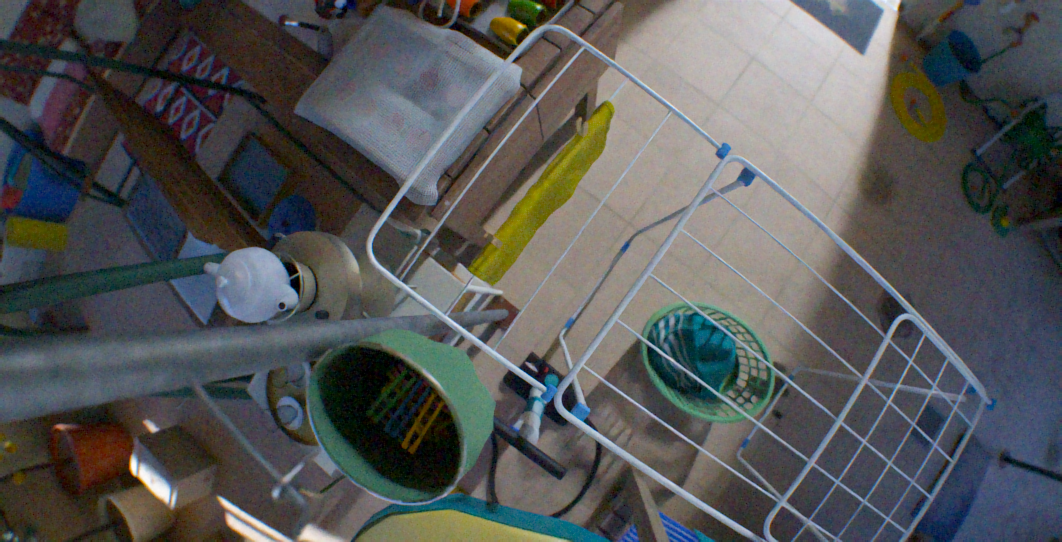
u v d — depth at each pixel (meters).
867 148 1.590
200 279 1.136
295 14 0.877
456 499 0.749
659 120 1.608
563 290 1.577
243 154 1.579
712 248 1.577
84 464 1.195
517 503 1.534
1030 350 1.517
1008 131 1.407
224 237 0.810
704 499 1.522
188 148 1.642
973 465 1.481
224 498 1.546
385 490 0.350
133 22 1.324
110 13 1.204
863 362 1.540
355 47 0.818
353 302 0.698
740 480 1.524
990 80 1.462
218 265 0.554
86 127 1.433
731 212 1.583
